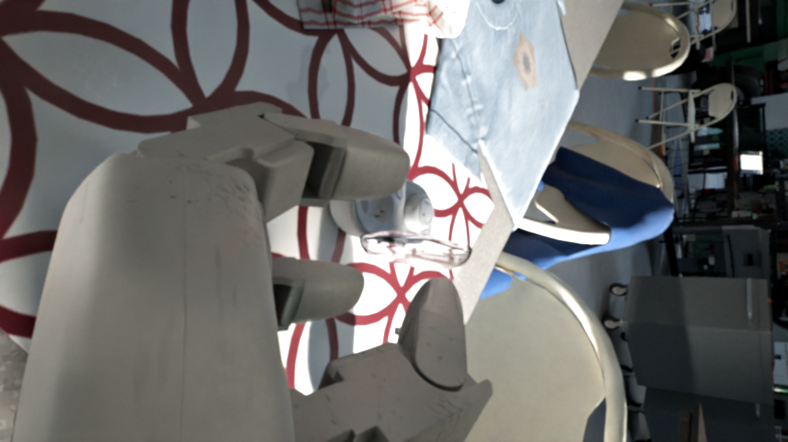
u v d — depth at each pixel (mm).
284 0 254
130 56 190
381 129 315
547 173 1009
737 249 4625
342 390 107
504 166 462
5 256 156
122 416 67
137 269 79
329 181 164
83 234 82
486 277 431
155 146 112
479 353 664
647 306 3394
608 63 1296
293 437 81
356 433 99
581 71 696
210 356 76
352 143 162
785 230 5413
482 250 427
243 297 85
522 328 682
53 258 90
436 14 357
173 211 91
